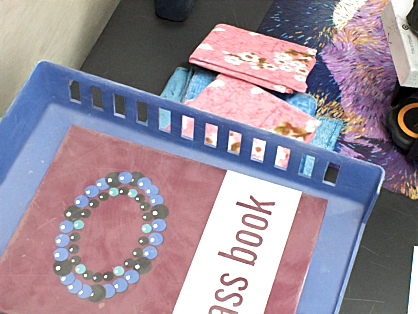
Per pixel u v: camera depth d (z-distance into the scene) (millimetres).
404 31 829
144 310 756
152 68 1019
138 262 781
